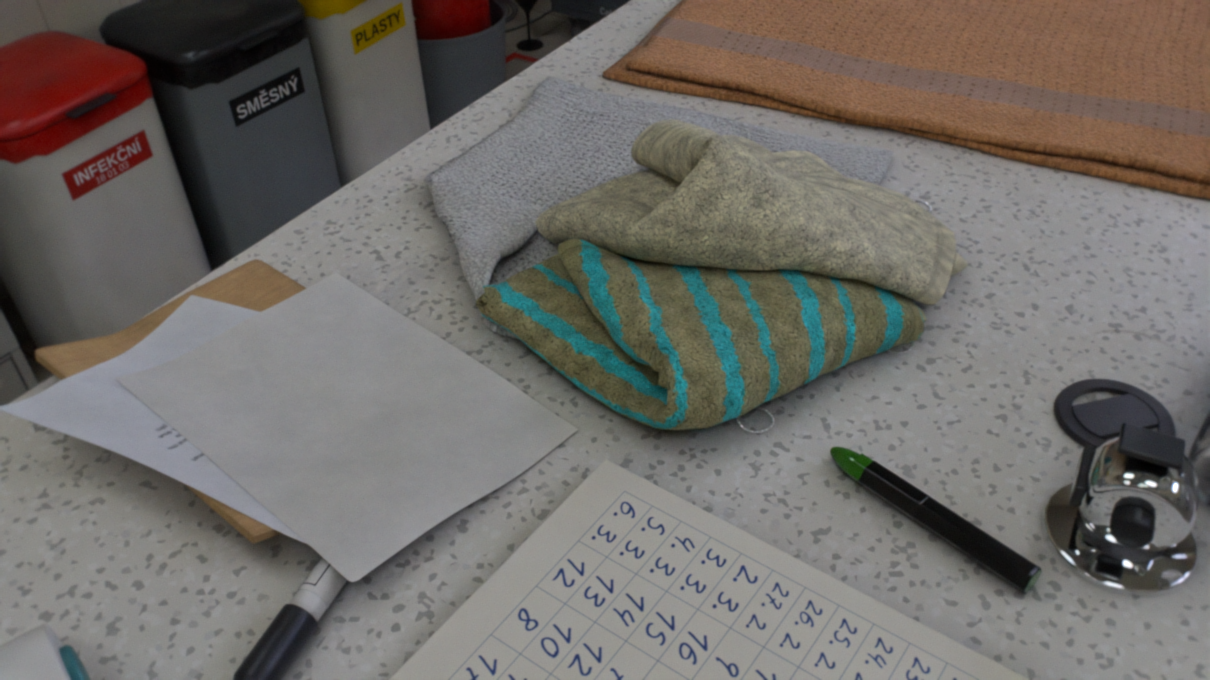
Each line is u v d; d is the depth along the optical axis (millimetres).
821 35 896
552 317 588
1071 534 483
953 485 516
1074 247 667
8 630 463
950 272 610
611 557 473
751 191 563
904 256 593
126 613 469
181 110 1780
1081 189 719
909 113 782
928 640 436
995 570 468
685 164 611
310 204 2031
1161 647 444
